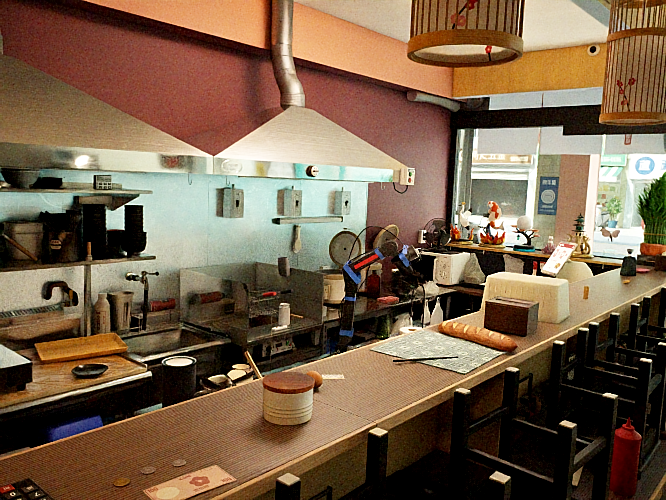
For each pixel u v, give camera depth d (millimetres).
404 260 2653
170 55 3254
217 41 3398
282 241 4071
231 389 1478
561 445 1345
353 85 4473
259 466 1090
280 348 3312
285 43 3492
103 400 2597
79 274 2990
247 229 3816
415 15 1134
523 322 2112
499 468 1468
